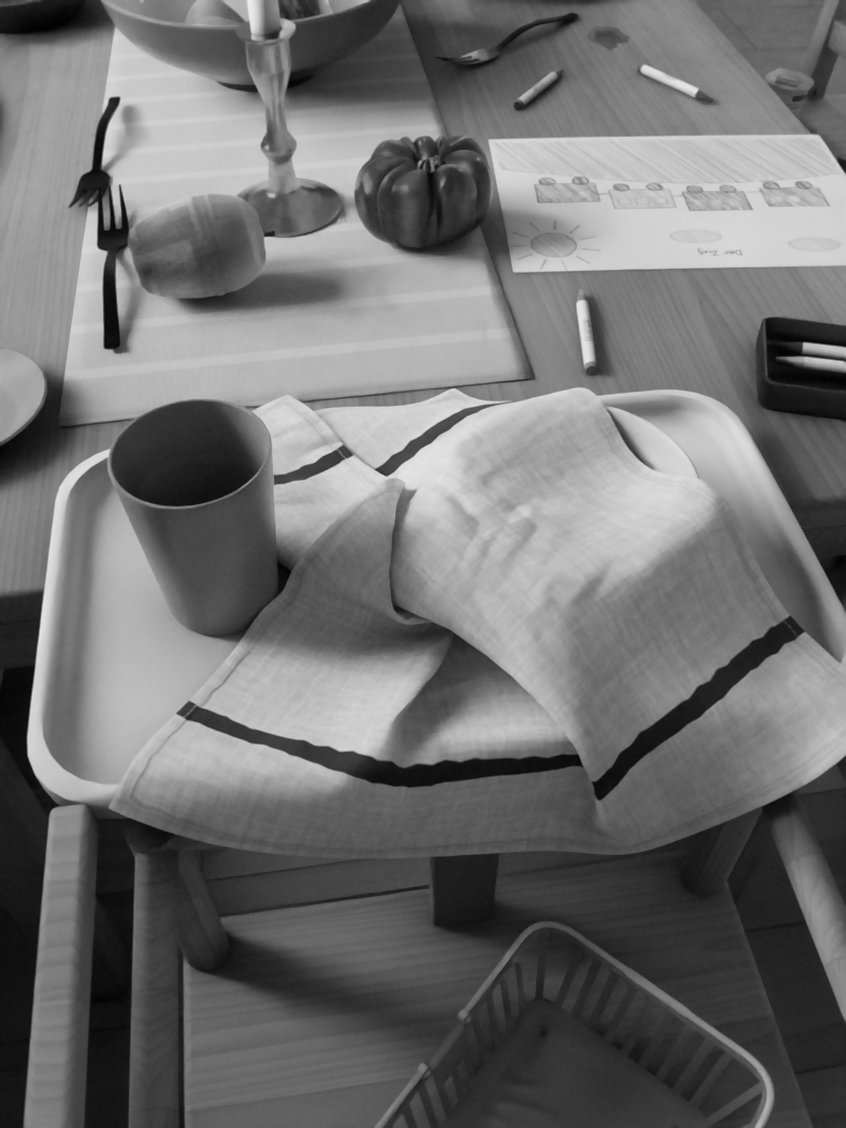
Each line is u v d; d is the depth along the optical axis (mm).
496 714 476
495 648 464
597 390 669
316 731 471
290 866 1248
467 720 474
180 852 486
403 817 464
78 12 1096
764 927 1193
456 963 589
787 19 2981
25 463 627
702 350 697
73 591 537
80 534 565
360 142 894
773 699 474
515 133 906
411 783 451
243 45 846
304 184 822
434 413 608
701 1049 495
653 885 619
